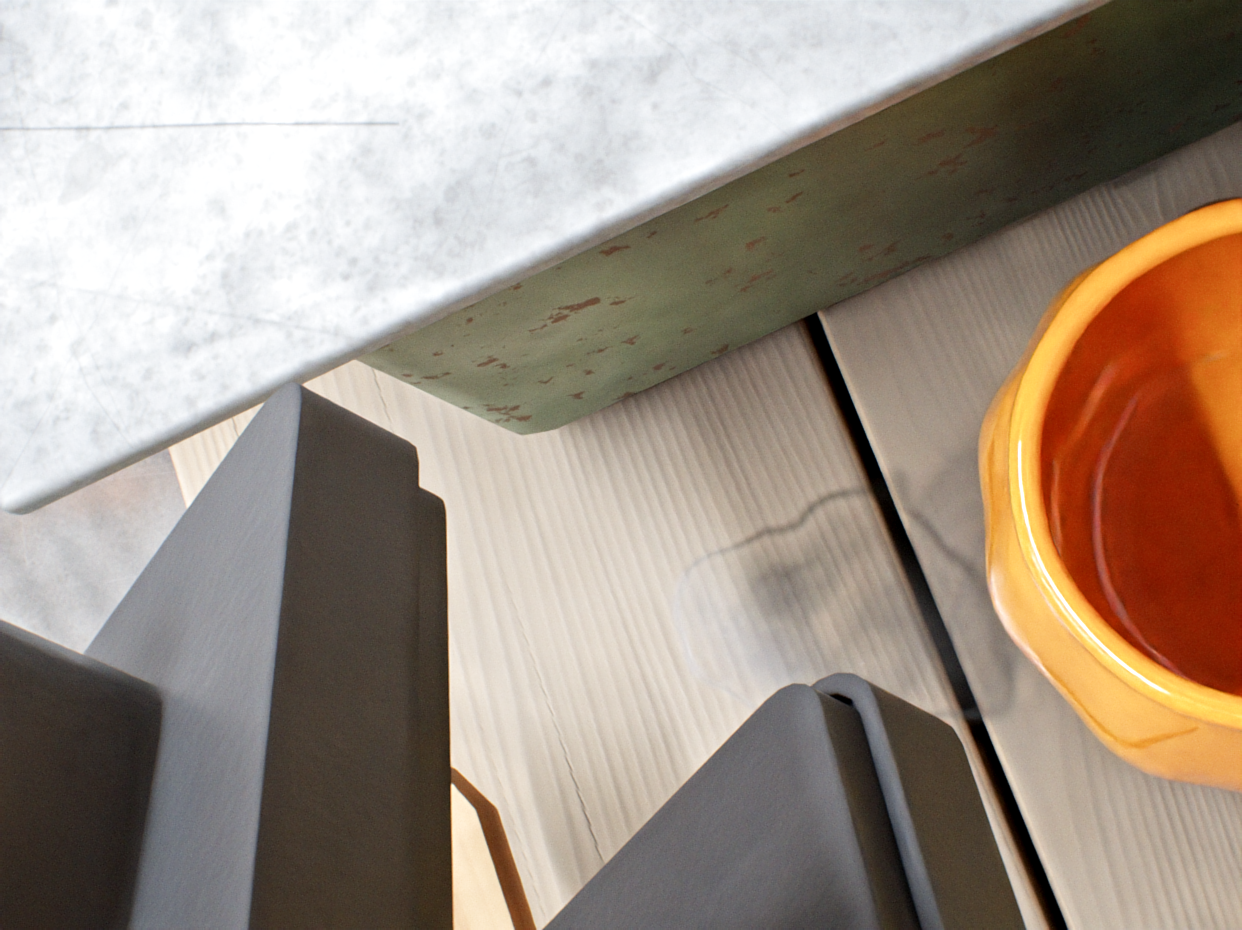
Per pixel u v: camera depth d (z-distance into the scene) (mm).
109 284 255
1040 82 304
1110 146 345
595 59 237
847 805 71
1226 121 355
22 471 254
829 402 398
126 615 73
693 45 233
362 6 249
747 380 404
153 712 61
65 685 60
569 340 343
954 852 71
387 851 51
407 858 51
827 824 72
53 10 266
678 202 233
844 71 226
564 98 237
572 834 400
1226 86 336
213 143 253
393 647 58
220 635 60
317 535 60
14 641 60
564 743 404
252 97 252
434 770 57
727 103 230
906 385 393
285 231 247
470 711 412
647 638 402
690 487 404
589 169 235
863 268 362
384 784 53
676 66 233
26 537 1478
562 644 408
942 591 383
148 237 254
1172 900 359
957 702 380
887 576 387
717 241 321
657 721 398
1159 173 384
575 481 413
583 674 405
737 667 394
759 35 230
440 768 57
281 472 63
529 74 240
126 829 57
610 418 413
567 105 237
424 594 64
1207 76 328
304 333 244
